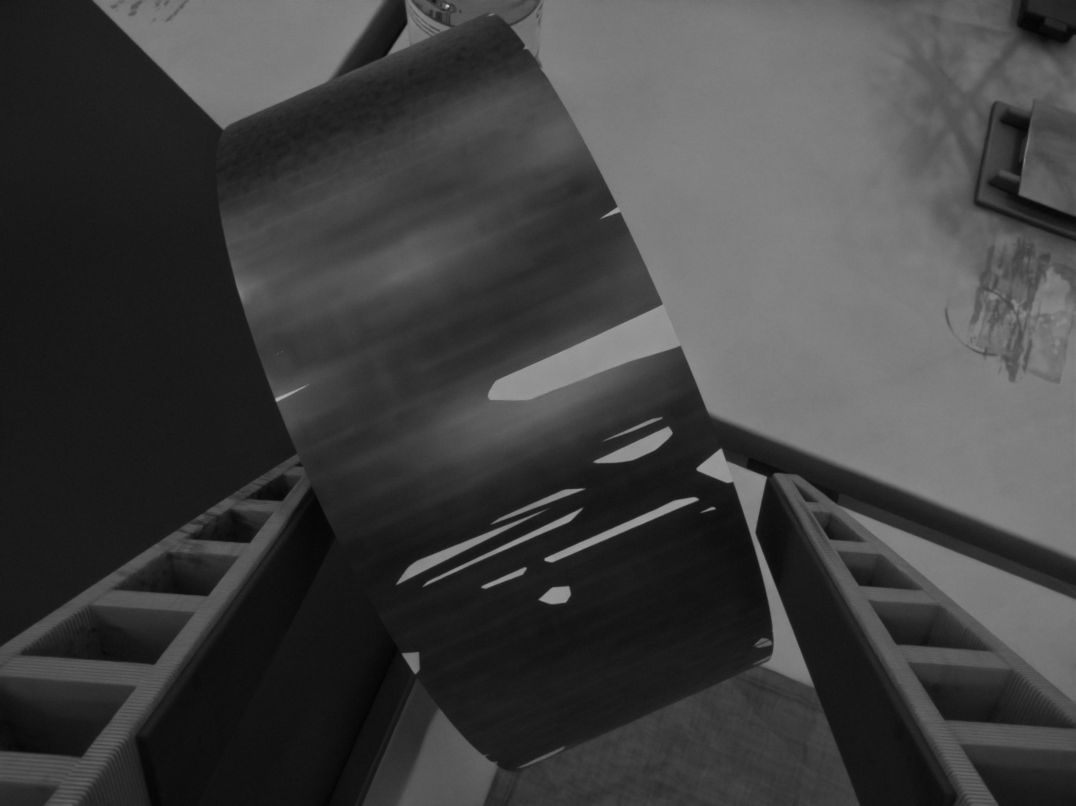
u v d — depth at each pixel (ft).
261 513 0.317
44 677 0.218
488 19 0.386
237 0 1.485
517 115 0.320
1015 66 1.631
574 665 0.338
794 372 1.294
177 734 0.219
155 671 0.222
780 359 1.301
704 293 1.336
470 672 0.325
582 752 1.034
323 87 0.393
